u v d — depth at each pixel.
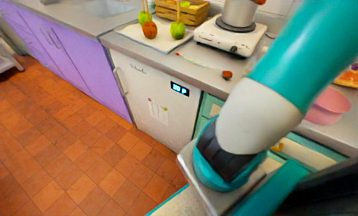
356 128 0.412
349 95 0.503
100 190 1.058
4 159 1.166
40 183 1.069
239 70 0.569
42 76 1.829
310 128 0.407
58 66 1.467
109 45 0.691
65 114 1.474
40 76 1.827
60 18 0.813
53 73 1.876
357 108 0.464
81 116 1.467
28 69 1.905
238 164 0.227
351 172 0.188
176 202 0.913
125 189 1.070
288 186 0.262
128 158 1.217
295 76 0.163
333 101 0.401
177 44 0.638
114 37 0.697
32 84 1.729
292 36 0.163
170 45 0.659
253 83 0.193
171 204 0.905
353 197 0.193
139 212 0.986
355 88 0.516
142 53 0.616
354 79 0.502
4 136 1.292
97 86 1.206
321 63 0.151
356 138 0.391
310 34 0.150
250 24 0.646
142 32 0.736
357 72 0.510
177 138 0.987
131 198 1.035
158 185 1.097
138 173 1.145
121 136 1.344
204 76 0.534
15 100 1.561
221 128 0.240
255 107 0.187
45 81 1.773
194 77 0.528
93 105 1.566
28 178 1.087
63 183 1.076
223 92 0.494
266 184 0.265
